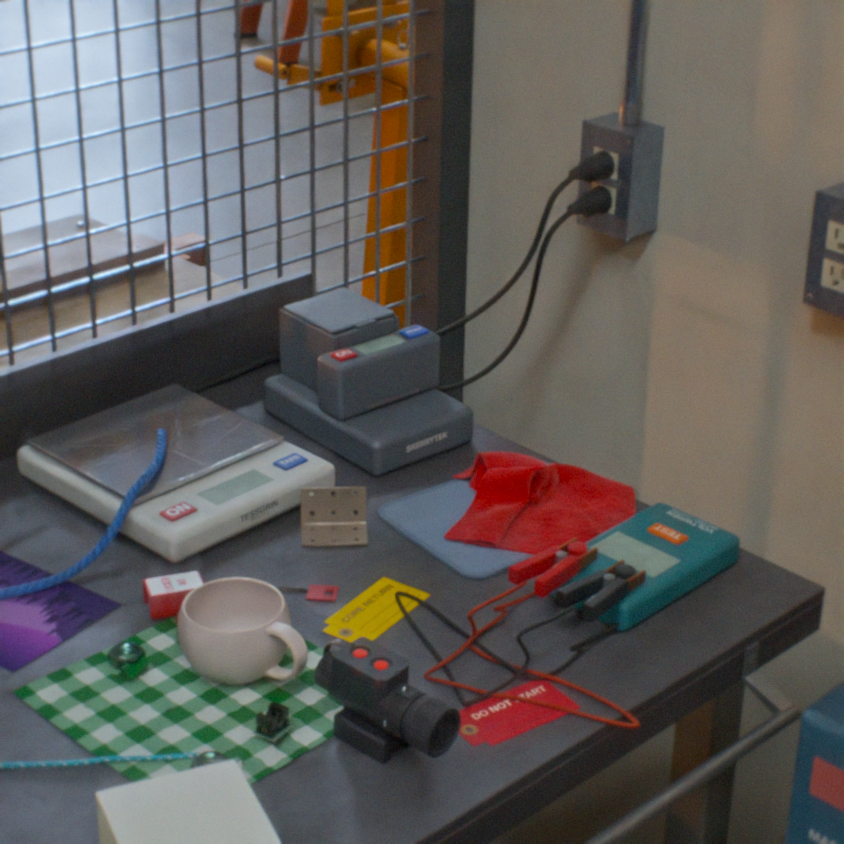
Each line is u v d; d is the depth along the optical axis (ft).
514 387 7.267
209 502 5.344
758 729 4.862
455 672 4.775
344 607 5.044
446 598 5.100
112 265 9.060
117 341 5.956
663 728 4.796
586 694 4.695
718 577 5.226
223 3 23.279
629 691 4.711
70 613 4.993
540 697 4.676
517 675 4.708
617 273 6.665
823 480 6.259
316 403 5.905
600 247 6.687
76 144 18.024
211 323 6.223
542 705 4.637
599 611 4.819
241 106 6.224
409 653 4.851
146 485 5.376
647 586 4.990
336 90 11.369
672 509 5.380
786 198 6.005
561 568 4.954
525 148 6.811
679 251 6.415
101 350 5.921
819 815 4.705
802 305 6.093
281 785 4.339
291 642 4.558
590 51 6.430
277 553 5.304
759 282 6.197
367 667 4.365
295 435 5.984
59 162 17.520
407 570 5.231
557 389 7.088
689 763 5.475
